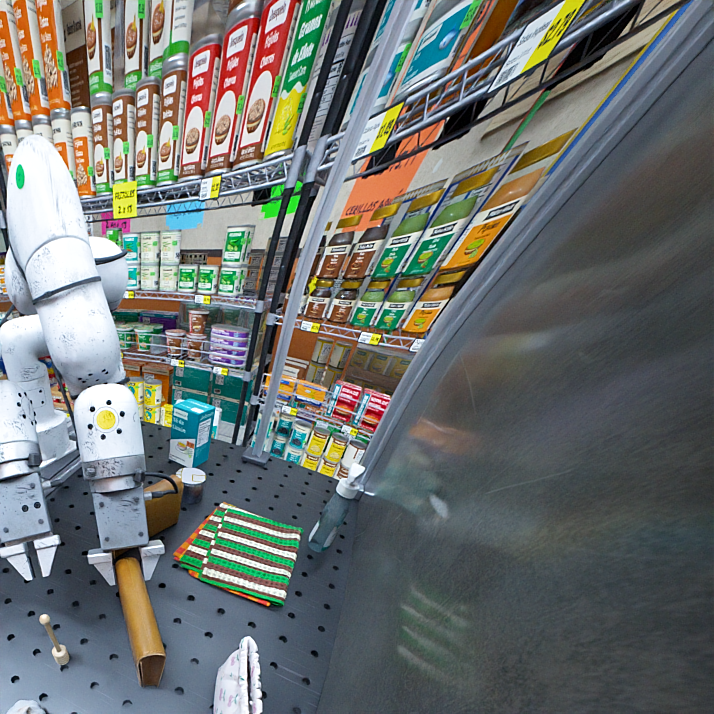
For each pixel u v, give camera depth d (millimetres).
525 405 202
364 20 625
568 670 111
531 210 341
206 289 978
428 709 185
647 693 95
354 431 1089
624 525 120
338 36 642
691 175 216
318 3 644
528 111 1335
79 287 260
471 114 806
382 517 450
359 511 622
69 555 580
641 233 215
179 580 541
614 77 1342
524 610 137
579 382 176
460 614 187
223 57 705
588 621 113
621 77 1288
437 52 618
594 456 144
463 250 689
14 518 370
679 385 138
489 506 191
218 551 557
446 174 1476
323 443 1222
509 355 252
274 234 786
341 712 331
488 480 202
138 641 372
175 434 685
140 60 797
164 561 565
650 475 124
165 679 447
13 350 486
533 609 133
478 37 748
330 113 665
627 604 107
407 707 211
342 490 470
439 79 649
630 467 130
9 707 432
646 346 160
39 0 797
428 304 747
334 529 516
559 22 583
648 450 130
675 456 123
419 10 617
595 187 304
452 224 677
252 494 666
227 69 703
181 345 1195
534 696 117
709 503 109
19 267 287
